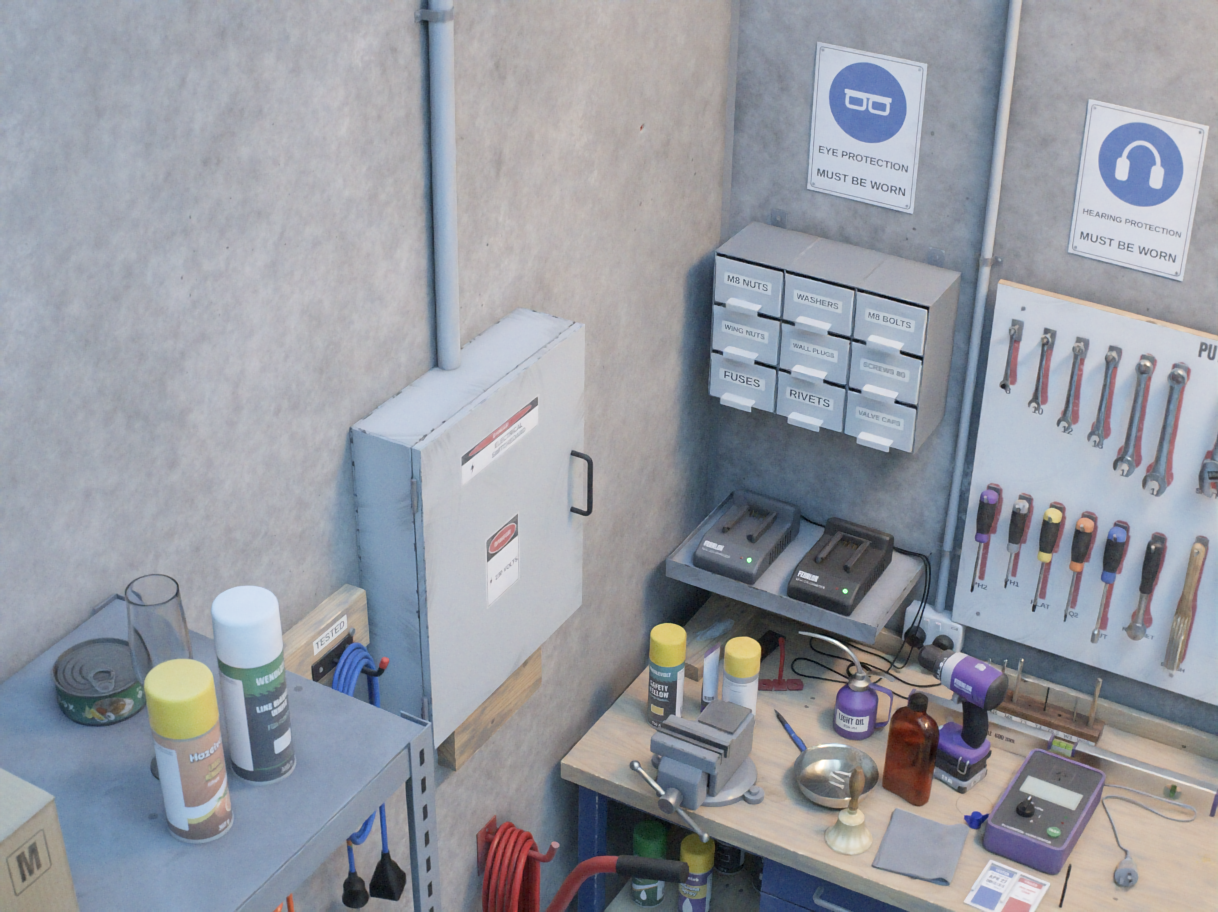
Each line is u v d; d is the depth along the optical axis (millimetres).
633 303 3032
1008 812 3023
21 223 1737
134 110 1836
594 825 3289
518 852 3037
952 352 3153
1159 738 3268
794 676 3432
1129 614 3168
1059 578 3209
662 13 2833
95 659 1861
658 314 3132
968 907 2907
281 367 2200
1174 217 2830
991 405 3121
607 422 3069
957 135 2962
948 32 2885
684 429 3373
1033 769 3119
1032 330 3016
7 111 1675
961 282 3084
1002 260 3023
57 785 1744
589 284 2870
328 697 1880
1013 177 2945
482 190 2503
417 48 2265
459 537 2479
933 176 3019
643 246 3006
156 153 1887
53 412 1856
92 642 1883
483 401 2437
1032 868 2987
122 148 1837
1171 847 3029
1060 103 2844
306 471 2311
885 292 2996
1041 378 3016
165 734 1615
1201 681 3153
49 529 1899
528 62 2515
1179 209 2820
